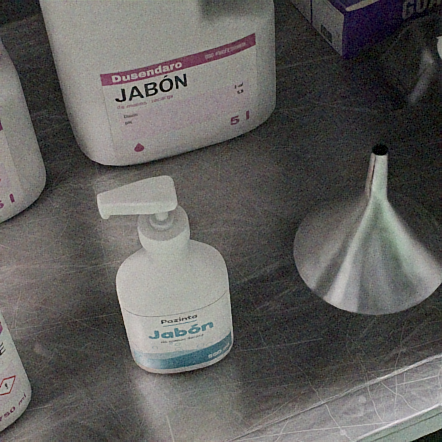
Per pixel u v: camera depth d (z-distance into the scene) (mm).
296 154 915
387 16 961
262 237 862
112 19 783
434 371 778
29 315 829
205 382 783
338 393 771
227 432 758
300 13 1024
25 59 1008
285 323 811
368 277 802
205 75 855
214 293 721
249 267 845
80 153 930
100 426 766
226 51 843
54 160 927
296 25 1015
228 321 762
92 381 790
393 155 908
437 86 894
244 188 895
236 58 853
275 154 916
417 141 916
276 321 812
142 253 715
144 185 660
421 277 811
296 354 793
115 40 799
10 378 733
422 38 890
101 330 817
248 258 850
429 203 874
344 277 808
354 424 756
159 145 900
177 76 845
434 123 928
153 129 883
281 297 826
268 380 781
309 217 857
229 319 762
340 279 810
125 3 774
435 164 899
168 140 899
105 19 782
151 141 894
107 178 911
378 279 802
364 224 793
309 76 972
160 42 813
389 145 915
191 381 785
